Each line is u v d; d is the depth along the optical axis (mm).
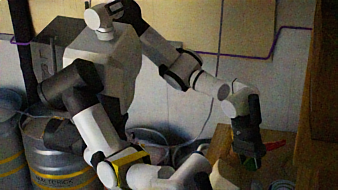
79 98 1496
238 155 1929
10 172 2966
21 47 2823
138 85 2885
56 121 1943
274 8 2430
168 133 3000
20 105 3069
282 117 2744
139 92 2908
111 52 1620
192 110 2874
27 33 2797
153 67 2800
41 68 1703
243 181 1829
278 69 2609
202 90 1822
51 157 2719
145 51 1881
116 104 1717
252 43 2551
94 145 1490
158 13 2604
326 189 989
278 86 2658
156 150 2846
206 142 2857
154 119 2975
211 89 1785
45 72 1707
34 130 2811
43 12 2781
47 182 2820
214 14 2526
